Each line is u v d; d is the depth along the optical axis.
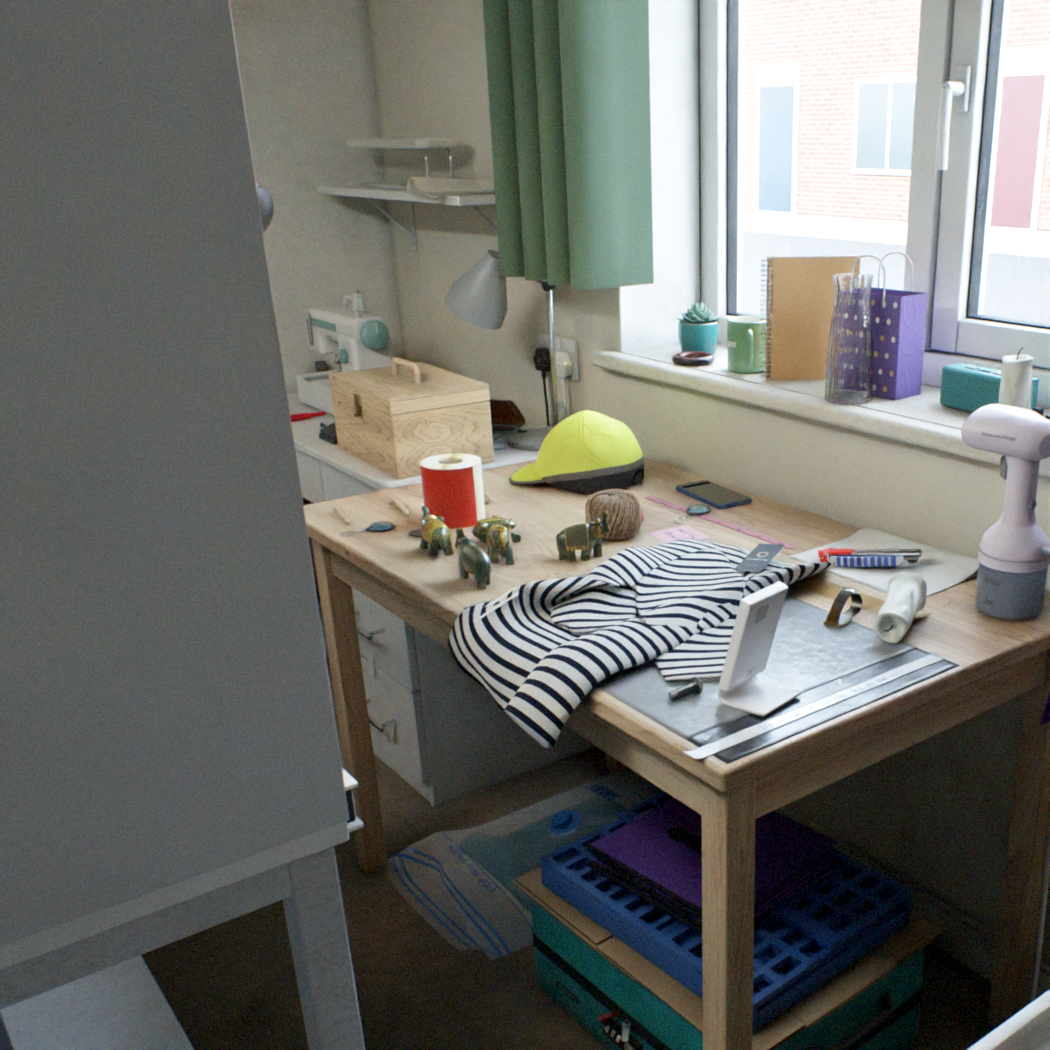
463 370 2.958
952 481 1.821
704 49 2.300
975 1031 1.908
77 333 0.695
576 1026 1.923
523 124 2.178
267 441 0.786
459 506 1.931
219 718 0.824
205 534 0.779
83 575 0.739
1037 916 1.828
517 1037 1.901
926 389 2.049
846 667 1.438
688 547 1.775
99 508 0.733
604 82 2.053
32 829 0.766
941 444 1.762
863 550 1.768
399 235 3.040
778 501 2.084
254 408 0.774
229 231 0.731
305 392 2.848
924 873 2.102
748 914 1.355
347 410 2.389
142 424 0.733
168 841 0.828
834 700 1.353
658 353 2.393
